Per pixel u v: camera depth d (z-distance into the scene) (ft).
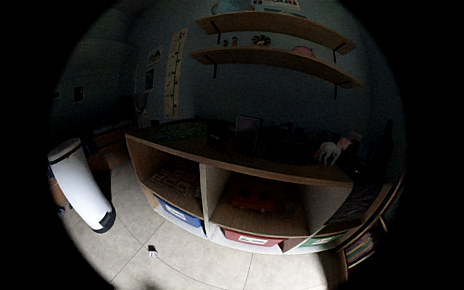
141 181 1.395
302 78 1.622
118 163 2.811
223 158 0.743
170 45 2.108
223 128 0.792
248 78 1.991
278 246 1.168
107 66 2.218
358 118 1.283
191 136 1.111
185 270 0.804
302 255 0.957
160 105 2.912
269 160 0.766
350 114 1.381
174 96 2.646
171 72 2.422
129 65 2.850
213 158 0.729
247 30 1.503
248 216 1.130
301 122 1.944
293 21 0.805
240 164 0.684
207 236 1.287
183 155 0.792
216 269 0.925
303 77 1.606
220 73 2.115
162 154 1.909
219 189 1.302
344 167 0.653
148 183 1.403
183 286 0.487
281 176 0.607
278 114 2.060
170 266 0.792
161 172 1.689
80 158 0.621
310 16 0.731
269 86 1.922
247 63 1.855
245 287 0.578
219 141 0.819
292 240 1.014
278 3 0.833
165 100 2.783
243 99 2.181
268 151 0.891
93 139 1.639
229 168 0.700
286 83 1.784
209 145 0.949
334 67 0.844
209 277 0.758
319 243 0.870
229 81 2.128
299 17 0.642
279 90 1.885
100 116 2.960
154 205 1.714
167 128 1.226
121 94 3.609
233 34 1.657
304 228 0.845
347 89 1.223
